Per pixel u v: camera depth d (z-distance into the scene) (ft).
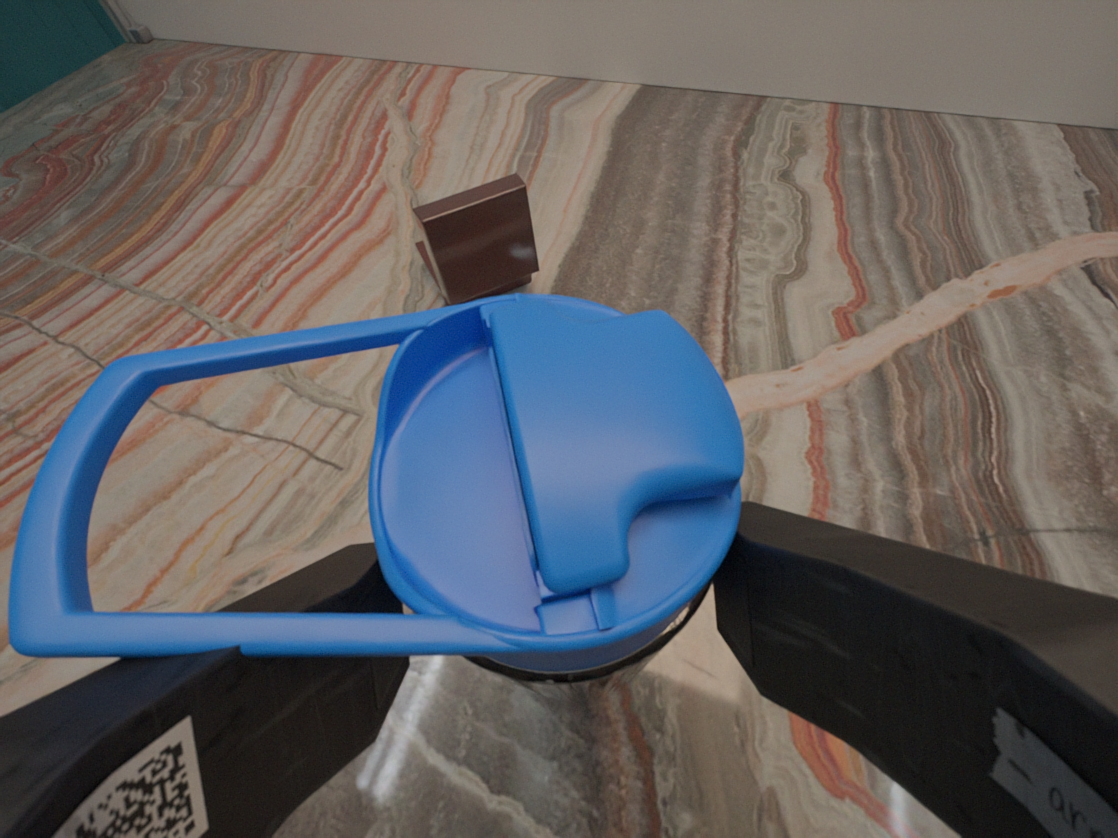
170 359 0.262
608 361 0.268
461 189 1.587
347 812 0.735
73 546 0.207
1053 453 0.981
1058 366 1.091
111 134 1.922
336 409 1.140
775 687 0.245
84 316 1.361
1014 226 1.345
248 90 2.062
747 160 1.585
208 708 0.179
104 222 1.601
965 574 0.190
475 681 0.820
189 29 2.329
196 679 0.176
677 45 1.754
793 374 1.120
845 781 0.722
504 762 0.757
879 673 0.197
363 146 1.766
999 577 0.185
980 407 1.047
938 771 0.178
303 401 1.158
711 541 0.250
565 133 1.736
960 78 1.580
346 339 0.294
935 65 1.574
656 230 1.422
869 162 1.541
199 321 1.325
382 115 1.881
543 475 0.234
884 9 1.505
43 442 1.136
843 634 0.212
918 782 0.186
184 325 1.320
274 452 1.086
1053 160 1.494
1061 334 1.138
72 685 0.176
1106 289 1.204
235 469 1.068
